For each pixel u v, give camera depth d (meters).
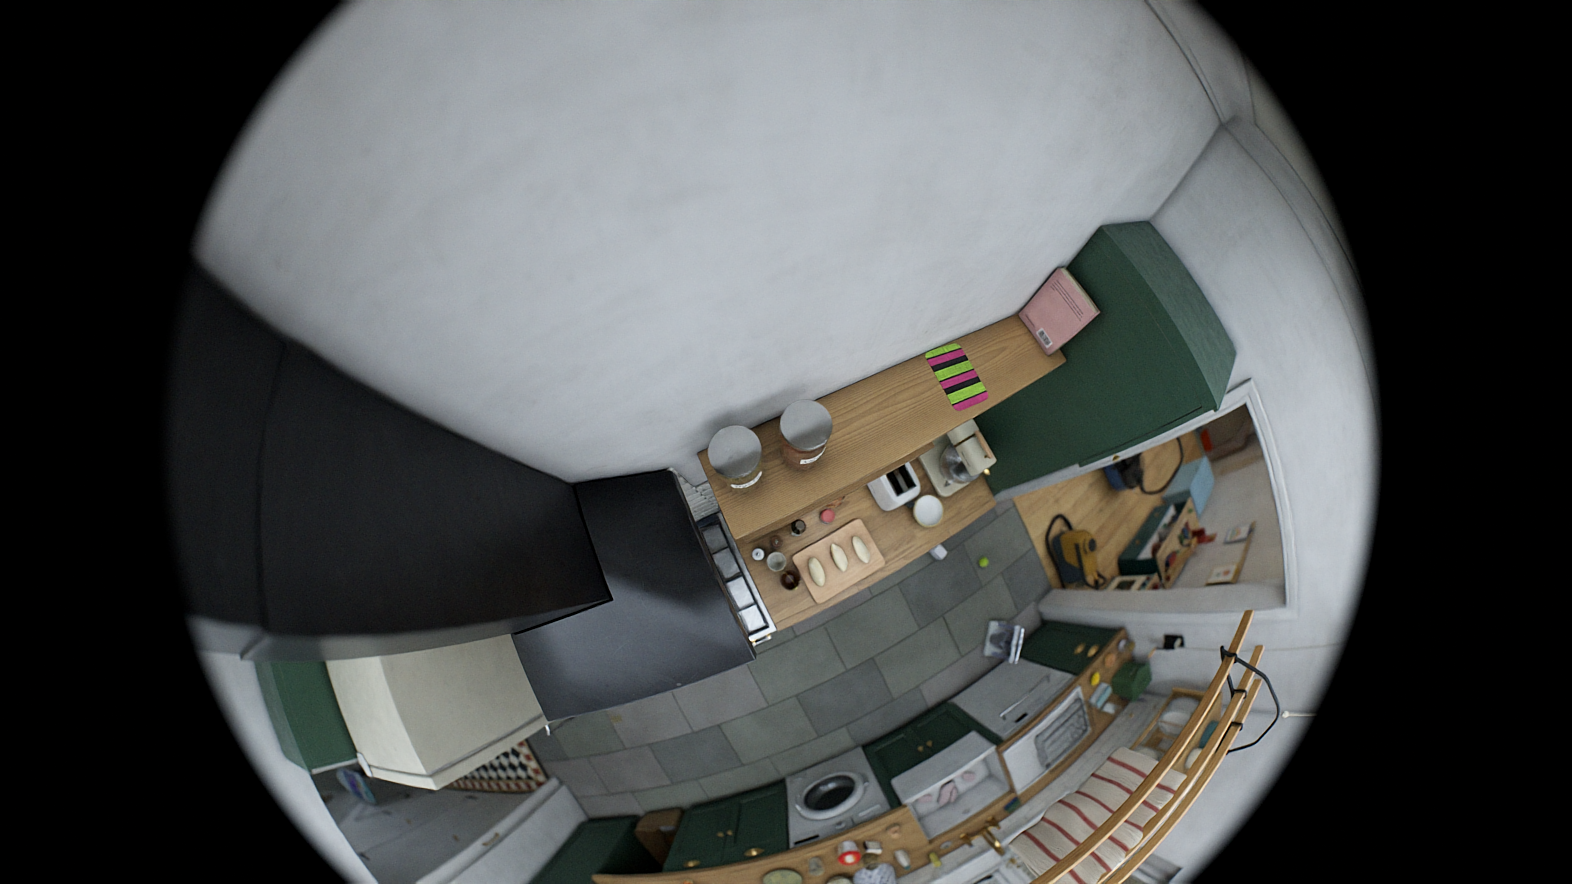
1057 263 0.715
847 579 1.477
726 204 0.281
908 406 0.857
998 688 1.717
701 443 0.791
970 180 0.349
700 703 2.059
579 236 0.241
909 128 0.255
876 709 2.024
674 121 0.188
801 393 0.789
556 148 0.165
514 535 0.393
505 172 0.158
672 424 0.641
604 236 0.254
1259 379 0.411
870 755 1.725
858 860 0.898
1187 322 0.495
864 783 1.445
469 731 0.686
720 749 1.937
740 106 0.195
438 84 0.074
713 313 0.419
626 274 0.304
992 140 0.285
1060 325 0.813
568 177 0.190
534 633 0.555
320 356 0.144
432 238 0.161
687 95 0.172
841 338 0.630
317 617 0.084
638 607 0.602
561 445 0.516
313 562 0.099
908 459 1.163
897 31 0.150
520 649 0.556
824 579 1.455
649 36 0.119
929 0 0.118
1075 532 2.137
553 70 0.113
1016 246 0.555
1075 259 0.718
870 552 1.512
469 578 0.276
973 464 1.333
